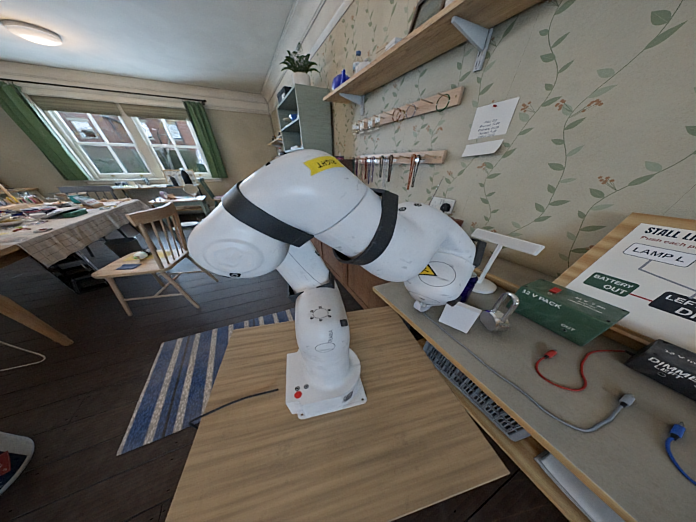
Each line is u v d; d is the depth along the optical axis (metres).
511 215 0.773
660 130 0.460
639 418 0.311
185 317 1.389
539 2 0.560
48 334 1.087
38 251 1.063
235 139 3.852
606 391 0.348
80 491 0.650
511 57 0.643
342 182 0.148
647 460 0.267
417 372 0.444
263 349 0.497
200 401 0.894
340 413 0.370
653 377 0.362
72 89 2.813
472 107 0.783
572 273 0.551
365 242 0.176
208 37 1.968
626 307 0.468
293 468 0.303
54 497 0.638
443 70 0.837
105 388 0.947
